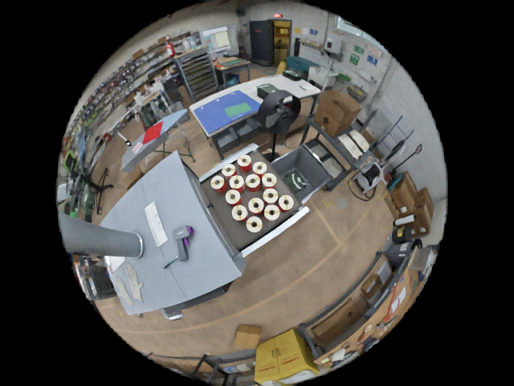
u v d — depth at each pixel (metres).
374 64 0.919
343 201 1.823
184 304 0.514
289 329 1.224
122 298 0.443
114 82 1.584
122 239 0.446
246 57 3.523
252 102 1.361
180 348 1.012
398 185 1.535
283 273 1.568
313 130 2.309
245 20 1.991
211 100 1.467
